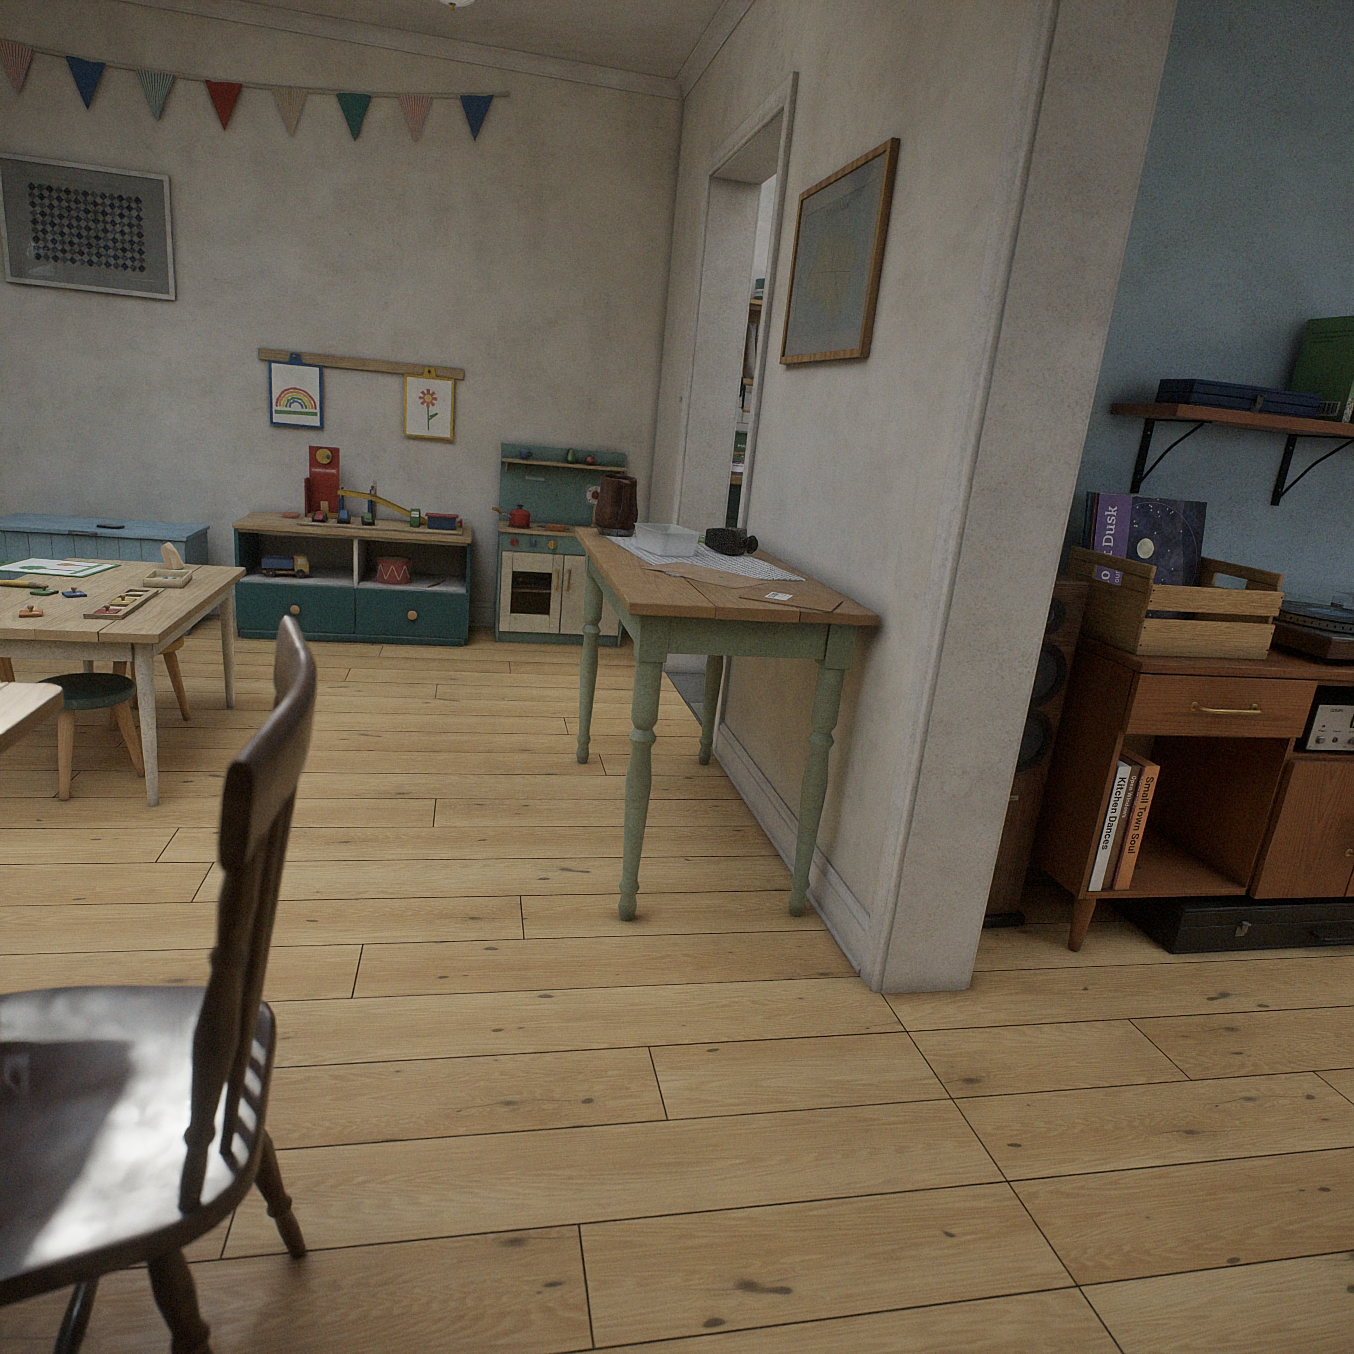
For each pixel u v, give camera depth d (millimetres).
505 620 4475
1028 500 1720
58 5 3722
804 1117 1612
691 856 2522
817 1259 1340
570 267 4391
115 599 2569
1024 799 2226
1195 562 2308
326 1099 1547
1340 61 2174
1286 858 2241
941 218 1841
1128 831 2153
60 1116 899
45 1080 944
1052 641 2108
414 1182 1402
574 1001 1863
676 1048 1755
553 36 3844
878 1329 1245
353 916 2083
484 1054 1688
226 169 3999
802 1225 1395
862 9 2266
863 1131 1593
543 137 4210
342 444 4413
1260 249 2270
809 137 2607
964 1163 1545
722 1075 1696
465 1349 1165
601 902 2244
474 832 2537
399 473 4504
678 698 3905
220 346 4190
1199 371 2332
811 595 2165
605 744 3293
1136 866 2327
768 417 2889
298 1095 1549
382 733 3189
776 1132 1572
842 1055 1782
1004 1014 1959
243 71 3910
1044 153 1541
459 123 4126
